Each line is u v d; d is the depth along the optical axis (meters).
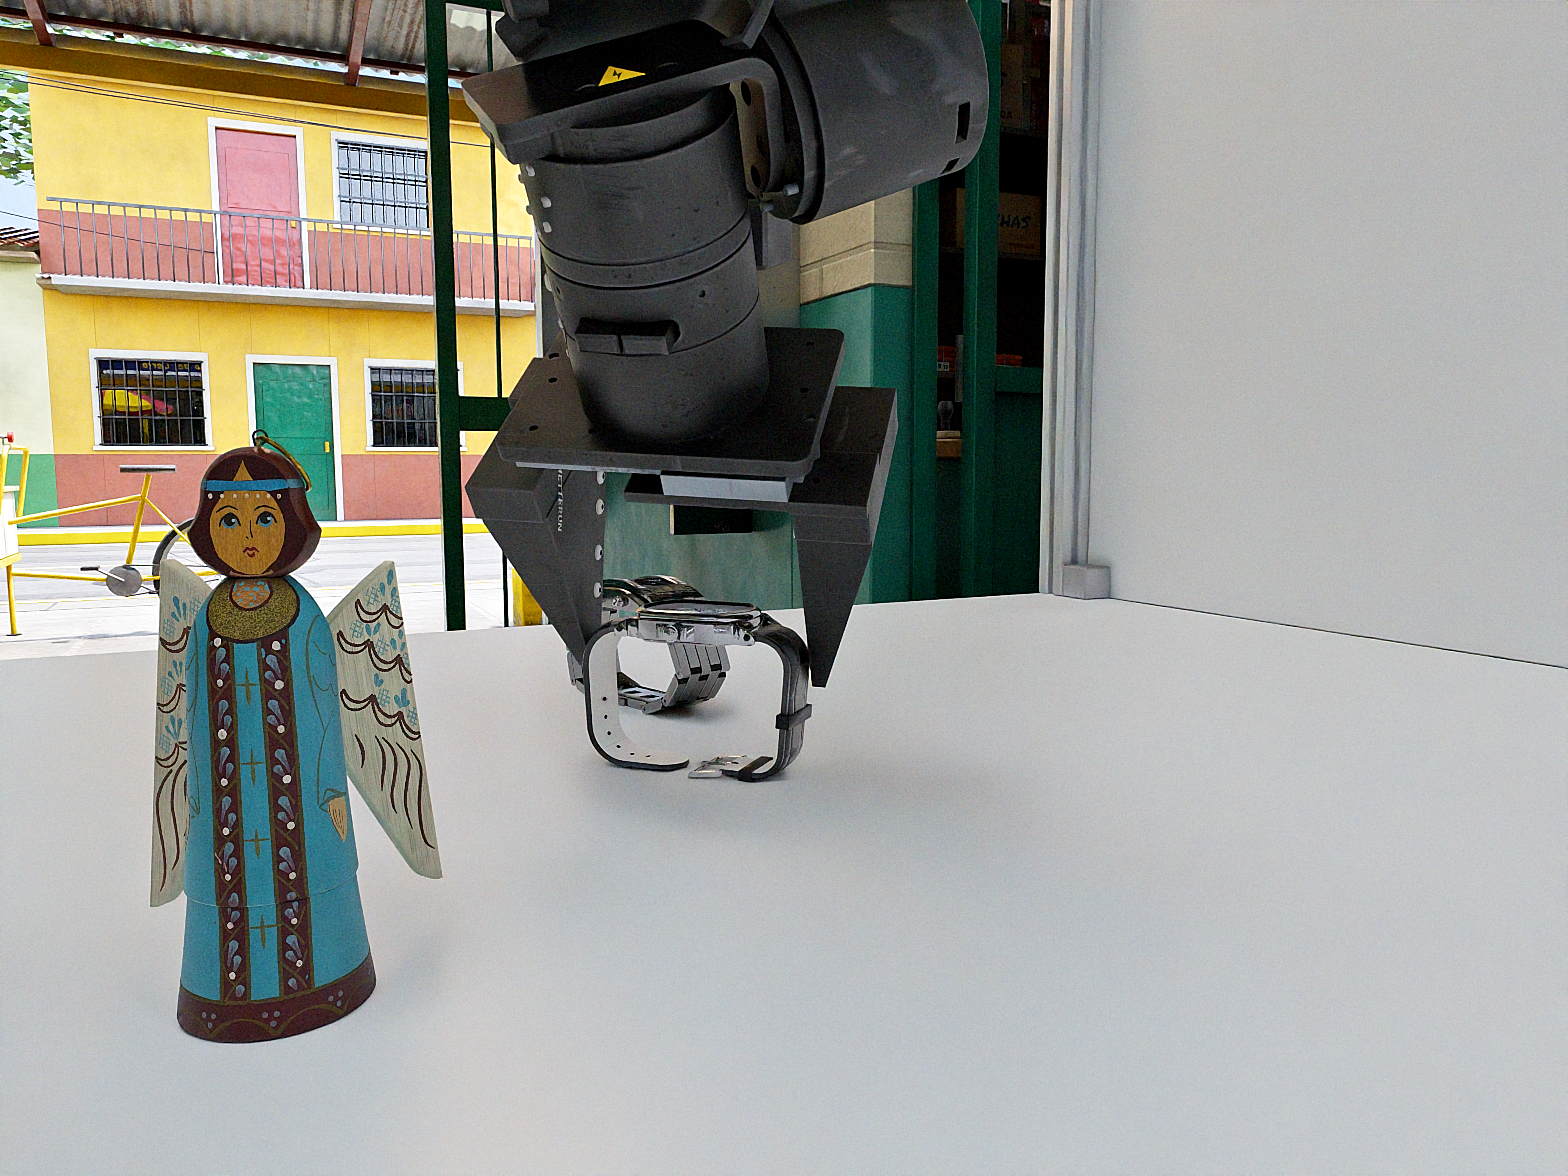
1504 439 0.652
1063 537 0.962
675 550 2.262
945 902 0.295
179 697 0.258
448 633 0.764
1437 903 0.294
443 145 2.870
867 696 0.555
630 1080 0.210
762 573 1.878
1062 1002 0.240
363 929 0.244
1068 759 0.437
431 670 0.627
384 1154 0.188
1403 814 0.368
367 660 0.265
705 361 0.336
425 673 0.618
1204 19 0.834
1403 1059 0.217
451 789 0.398
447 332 2.916
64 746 0.460
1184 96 0.855
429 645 0.713
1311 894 0.300
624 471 0.363
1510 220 0.643
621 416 0.349
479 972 0.255
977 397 1.547
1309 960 0.260
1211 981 0.250
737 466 0.345
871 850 0.335
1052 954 0.264
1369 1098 0.204
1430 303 0.688
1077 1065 0.215
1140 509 0.918
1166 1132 0.194
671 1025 0.231
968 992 0.245
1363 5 0.719
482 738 0.472
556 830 0.354
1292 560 0.787
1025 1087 0.208
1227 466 0.835
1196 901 0.296
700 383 0.340
